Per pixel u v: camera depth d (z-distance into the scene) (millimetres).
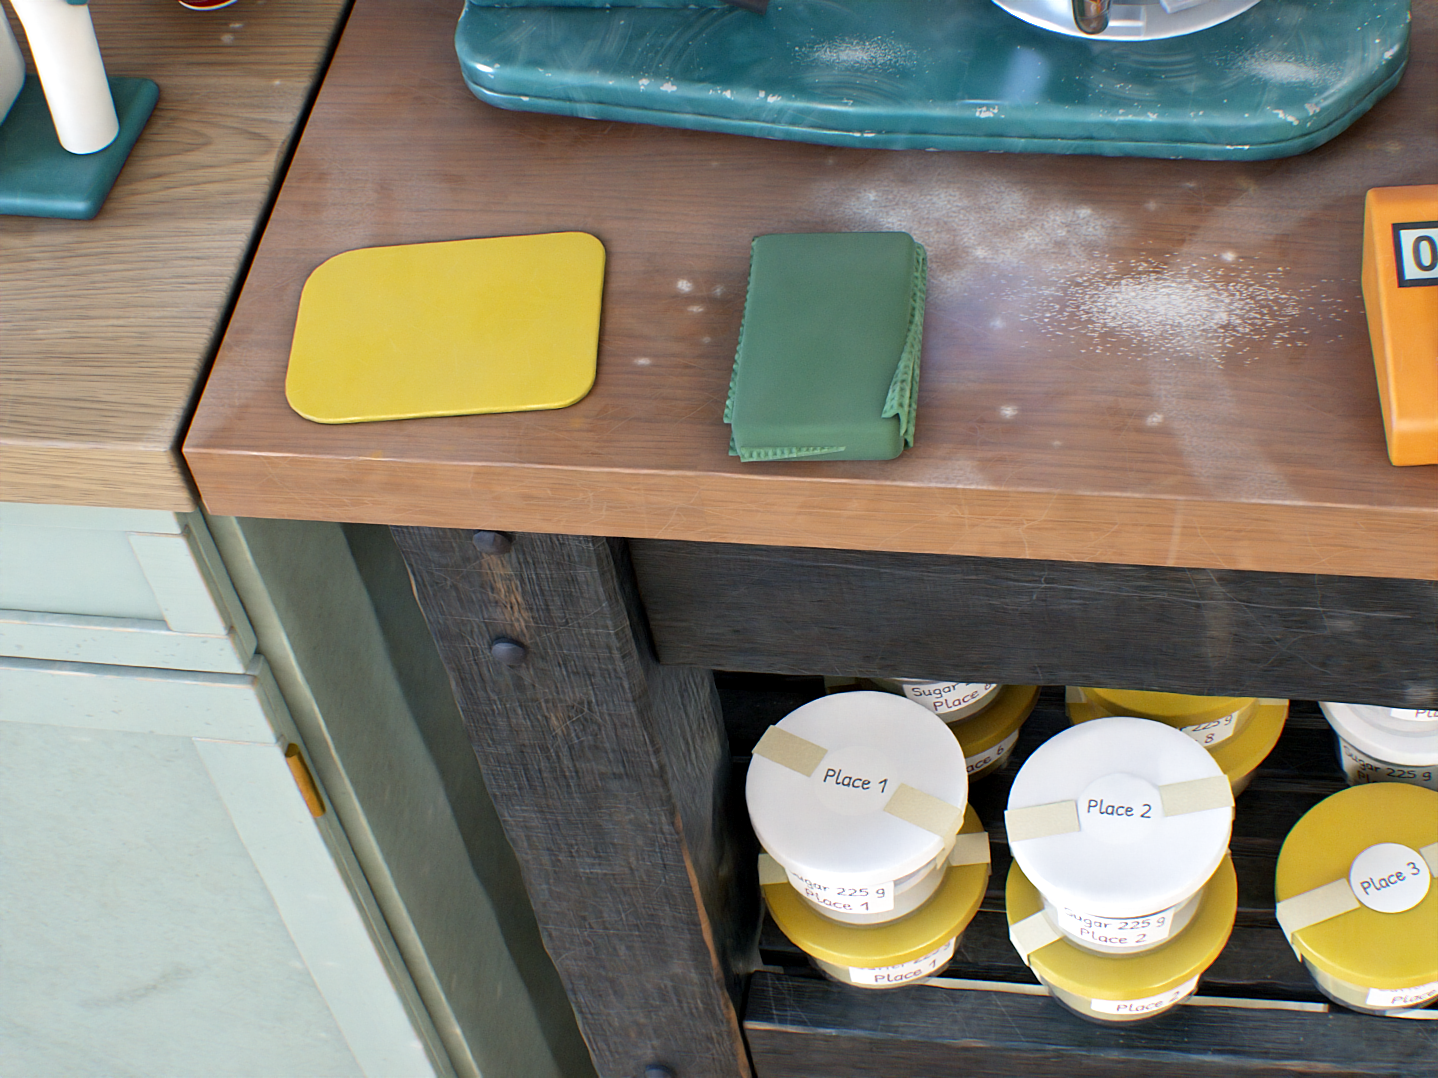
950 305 1016
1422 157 1031
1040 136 1038
